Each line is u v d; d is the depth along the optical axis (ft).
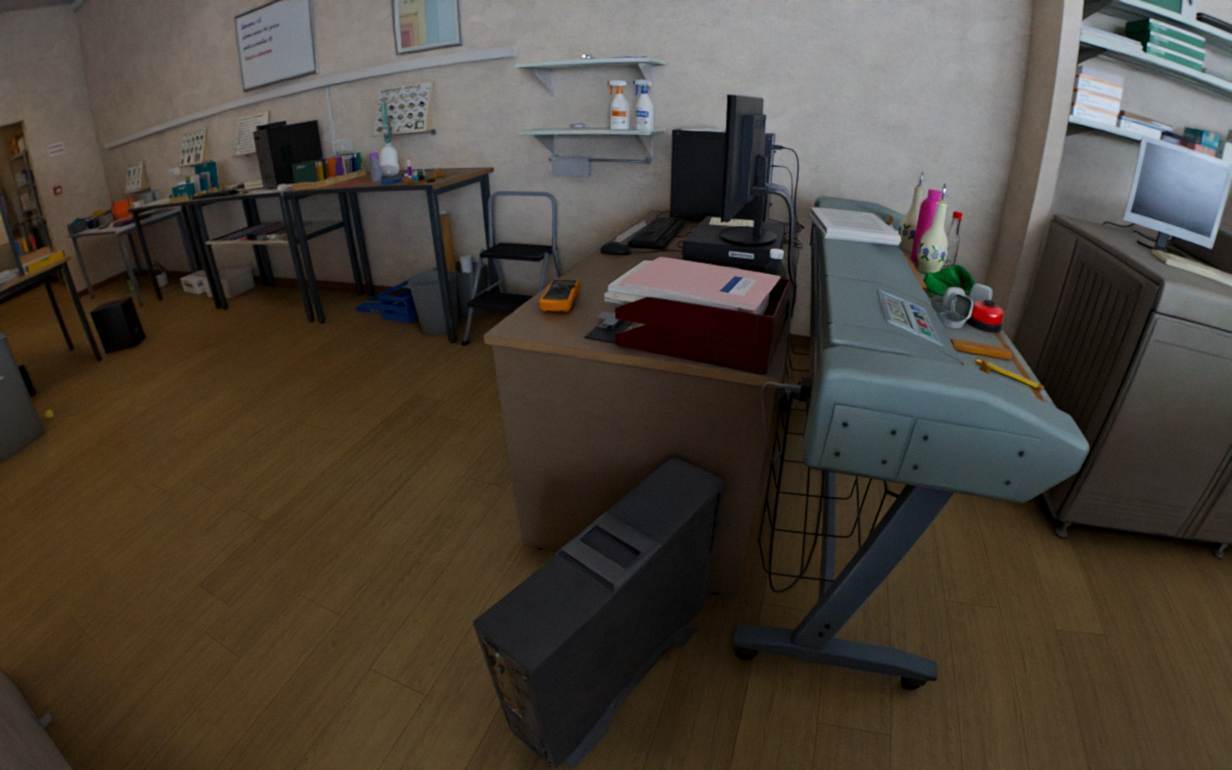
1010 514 5.514
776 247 4.697
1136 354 3.898
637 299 3.777
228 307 12.032
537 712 2.894
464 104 9.227
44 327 11.976
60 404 7.859
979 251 7.545
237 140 11.103
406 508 5.892
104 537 5.051
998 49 5.985
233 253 13.498
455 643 4.379
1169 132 4.797
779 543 5.404
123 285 15.041
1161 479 4.235
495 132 9.332
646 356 3.830
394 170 9.349
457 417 7.550
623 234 6.690
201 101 11.185
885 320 2.854
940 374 2.304
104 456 6.487
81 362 9.544
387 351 9.468
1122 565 4.574
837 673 4.038
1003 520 5.441
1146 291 3.764
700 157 7.021
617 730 3.710
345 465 6.555
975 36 6.027
